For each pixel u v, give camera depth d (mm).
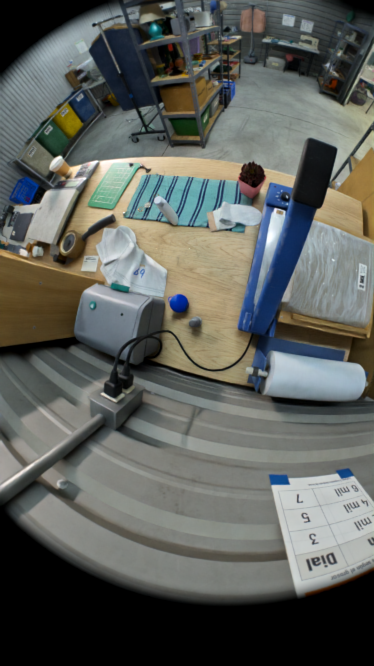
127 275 507
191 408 335
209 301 511
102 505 71
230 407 385
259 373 371
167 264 524
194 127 1334
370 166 495
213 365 493
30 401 141
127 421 237
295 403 446
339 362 378
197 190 545
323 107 1684
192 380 480
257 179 452
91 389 266
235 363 487
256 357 454
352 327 408
